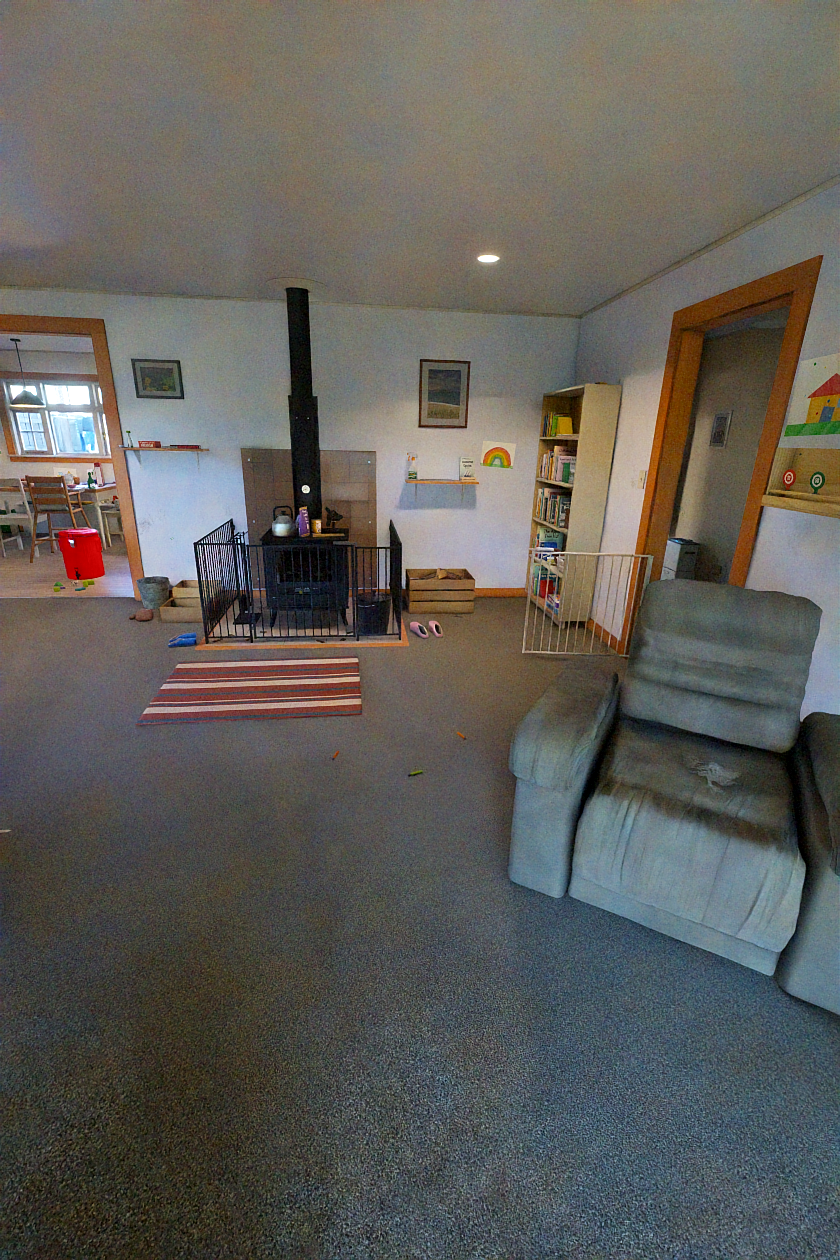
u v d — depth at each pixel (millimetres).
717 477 5154
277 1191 1068
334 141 1887
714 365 5170
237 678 3288
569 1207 1056
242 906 1710
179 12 1324
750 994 1474
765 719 1685
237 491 4564
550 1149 1141
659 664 1848
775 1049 1341
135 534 4574
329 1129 1165
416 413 4510
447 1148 1139
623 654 3751
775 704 1704
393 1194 1068
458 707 3011
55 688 3118
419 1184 1083
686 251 2878
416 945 1593
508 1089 1245
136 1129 1158
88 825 2044
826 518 2129
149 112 1742
